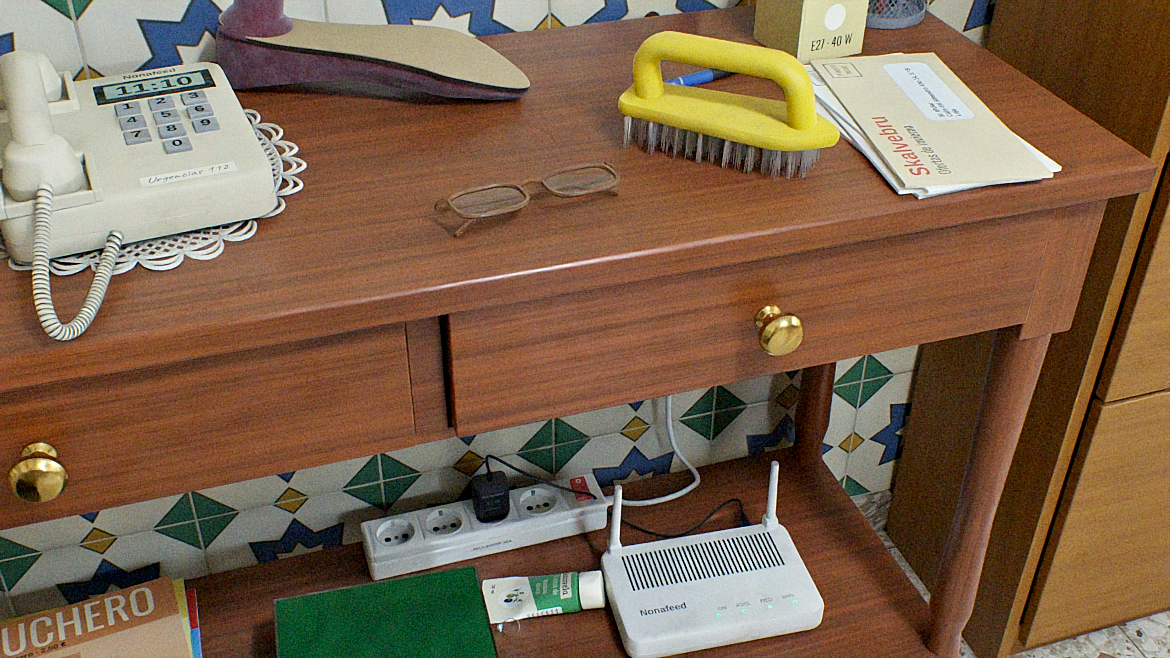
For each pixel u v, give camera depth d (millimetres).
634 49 1071
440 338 823
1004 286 945
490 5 1095
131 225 783
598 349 851
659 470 1497
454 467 1389
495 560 1342
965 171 869
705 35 1098
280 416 797
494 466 1407
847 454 1591
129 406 757
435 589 1201
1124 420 1258
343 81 1011
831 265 876
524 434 1394
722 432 1494
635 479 1492
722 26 1116
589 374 861
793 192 864
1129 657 1516
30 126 758
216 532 1332
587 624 1269
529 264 784
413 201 849
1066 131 947
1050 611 1419
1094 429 1253
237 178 797
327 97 985
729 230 821
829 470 1466
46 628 1220
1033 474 1332
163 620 1230
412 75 943
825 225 835
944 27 1118
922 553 1598
